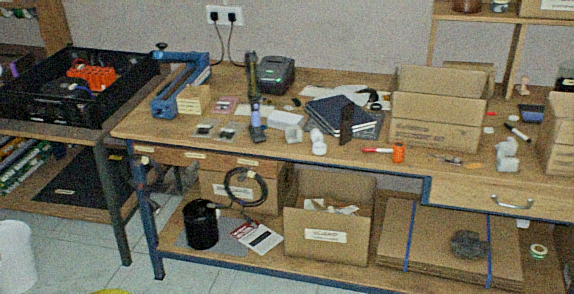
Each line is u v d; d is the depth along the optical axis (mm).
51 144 2984
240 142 2063
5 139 3029
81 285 2629
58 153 3036
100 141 2336
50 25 2738
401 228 2491
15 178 2836
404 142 2009
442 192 1934
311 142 2050
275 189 2606
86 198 2721
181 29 2726
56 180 2861
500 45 2369
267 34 2619
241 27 2635
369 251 2472
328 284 2360
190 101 2221
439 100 1872
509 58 2322
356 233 2293
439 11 2201
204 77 2496
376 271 2366
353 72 2580
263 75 2355
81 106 2368
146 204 2385
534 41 2325
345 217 2261
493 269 2264
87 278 2667
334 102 2254
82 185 2816
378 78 2516
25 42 3019
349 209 2488
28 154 2913
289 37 2598
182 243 2544
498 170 1857
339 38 2536
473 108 1854
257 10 2567
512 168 1842
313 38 2569
